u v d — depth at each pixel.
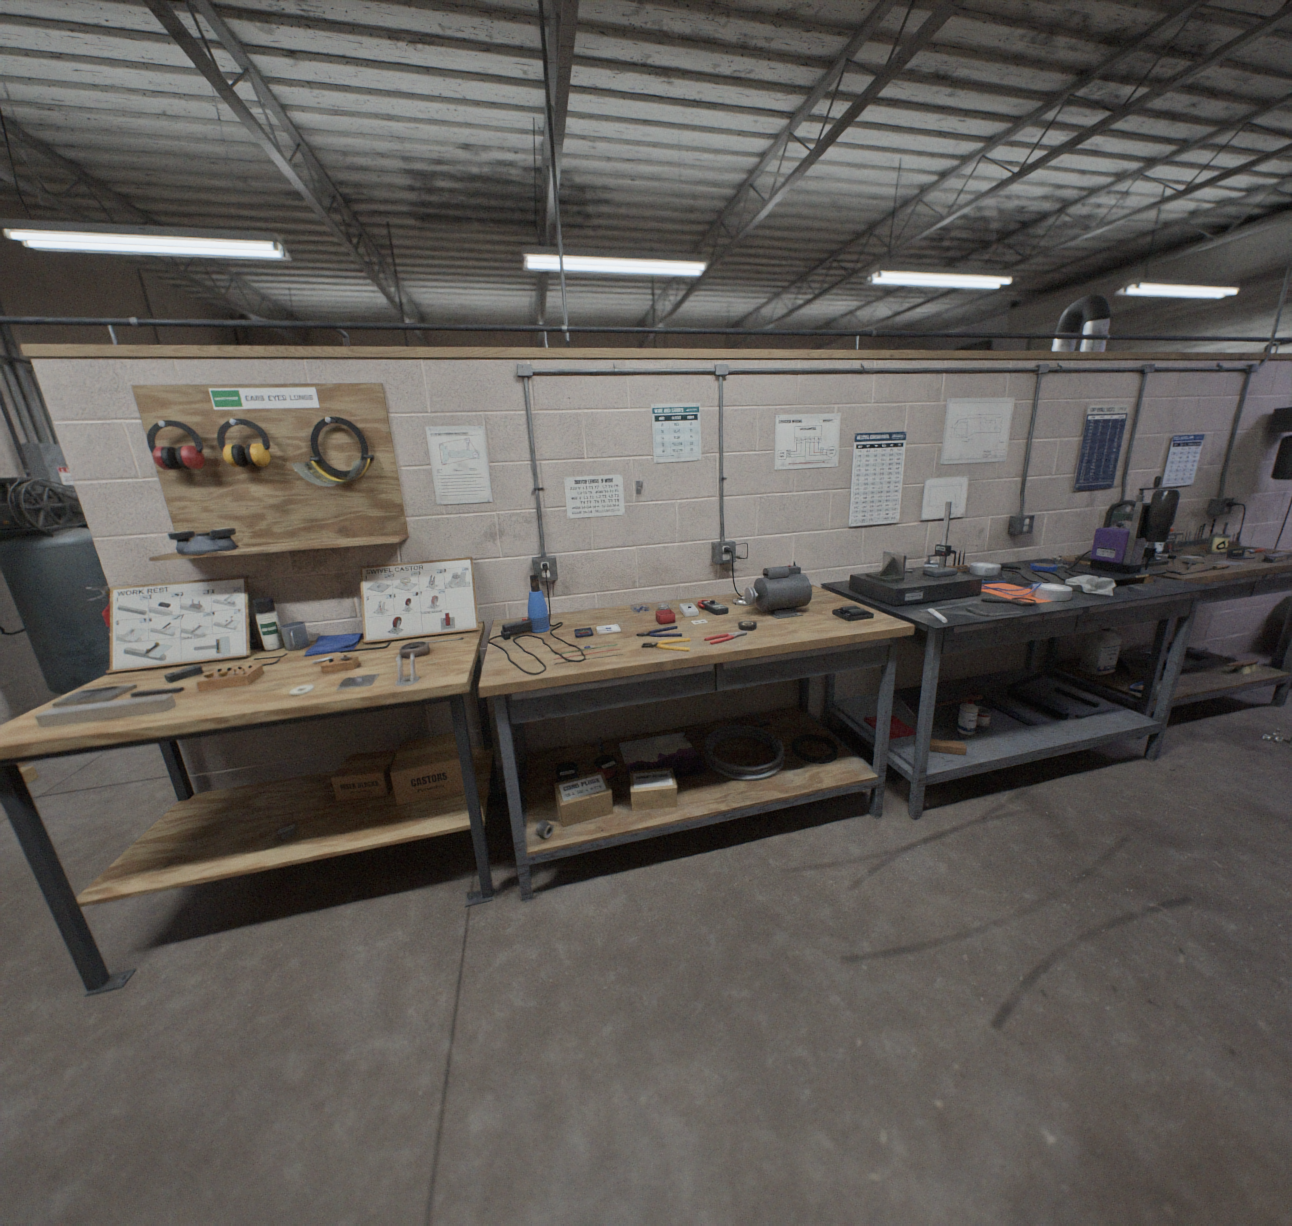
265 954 1.603
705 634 1.832
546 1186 1.054
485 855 1.723
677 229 4.409
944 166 3.632
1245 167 3.180
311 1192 1.061
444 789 1.894
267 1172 1.095
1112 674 2.796
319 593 1.954
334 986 1.491
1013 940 1.532
